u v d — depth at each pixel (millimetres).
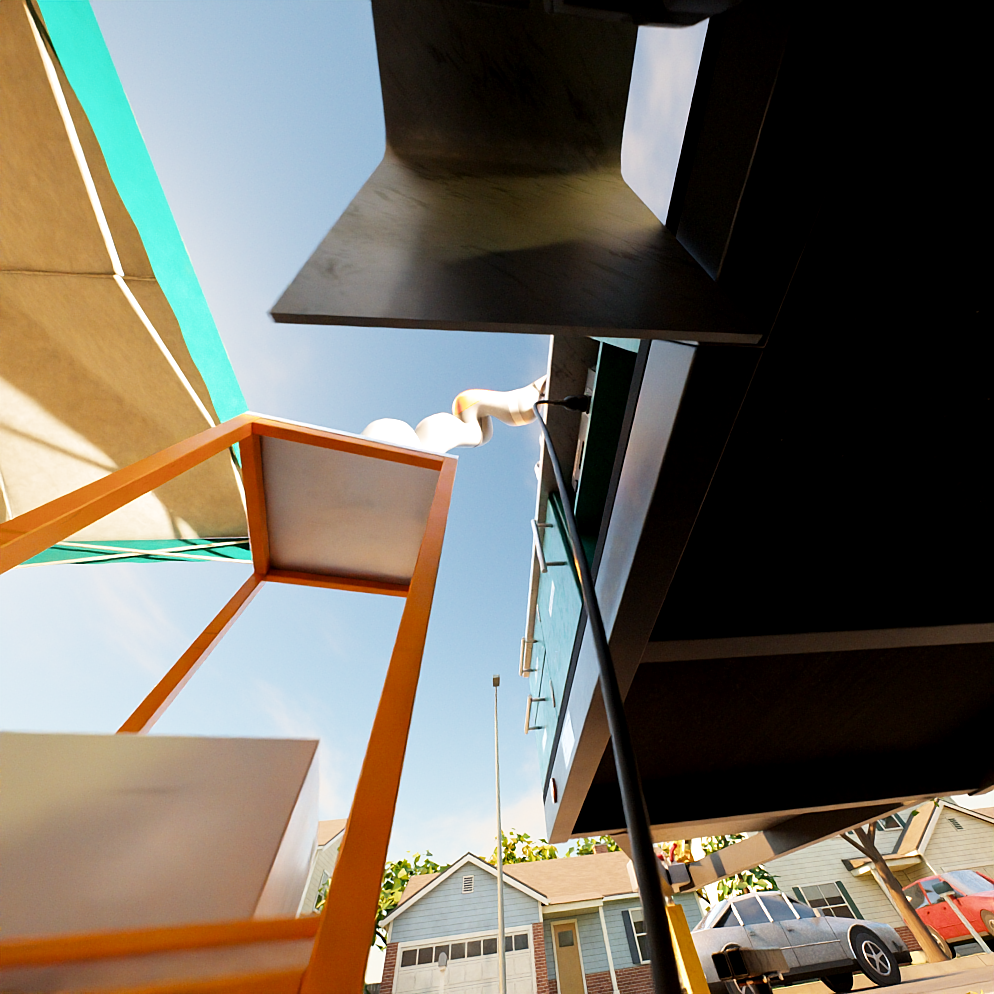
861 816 1044
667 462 278
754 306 220
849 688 695
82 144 1300
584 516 649
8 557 282
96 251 1502
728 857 1316
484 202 264
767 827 1229
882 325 307
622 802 889
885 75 159
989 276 293
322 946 158
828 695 704
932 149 172
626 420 349
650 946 89
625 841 911
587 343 639
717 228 210
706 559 451
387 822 200
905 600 502
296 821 252
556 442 743
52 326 1846
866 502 422
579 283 191
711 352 234
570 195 294
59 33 1025
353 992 150
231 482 2136
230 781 238
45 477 2022
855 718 781
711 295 195
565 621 633
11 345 1918
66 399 1973
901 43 152
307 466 648
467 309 163
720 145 206
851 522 438
